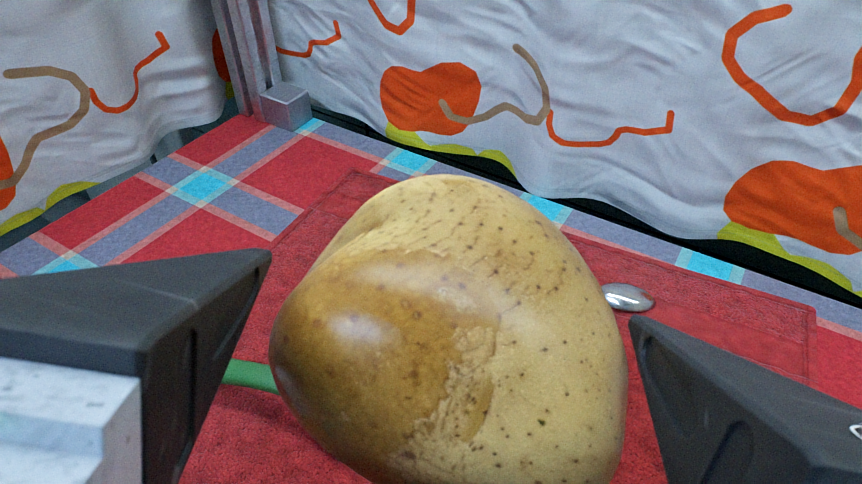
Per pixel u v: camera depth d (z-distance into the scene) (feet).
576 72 1.491
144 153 1.923
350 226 0.432
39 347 0.216
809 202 1.450
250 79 2.005
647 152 1.573
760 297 1.452
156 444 0.249
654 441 1.166
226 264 0.350
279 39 2.069
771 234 1.557
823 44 1.222
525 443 0.354
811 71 1.265
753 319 1.400
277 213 1.729
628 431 1.183
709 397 0.308
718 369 0.322
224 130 2.079
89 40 1.637
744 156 1.429
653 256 1.581
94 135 1.763
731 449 0.287
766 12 1.206
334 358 0.341
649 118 1.519
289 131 2.073
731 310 1.421
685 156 1.491
